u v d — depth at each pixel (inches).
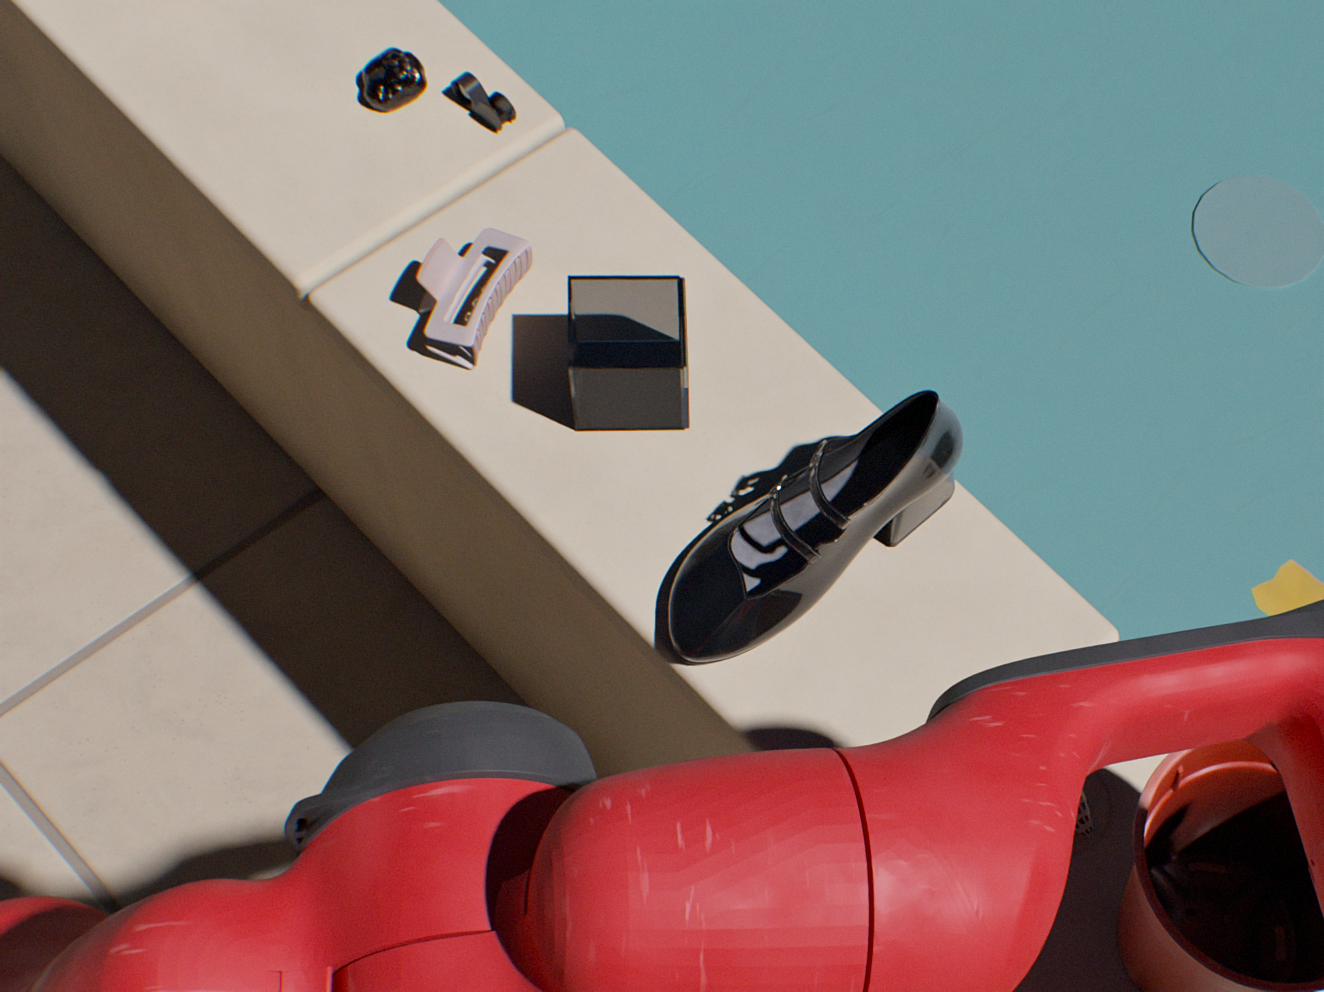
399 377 51.14
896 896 25.29
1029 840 26.42
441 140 54.76
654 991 24.82
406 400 51.14
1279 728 31.28
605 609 49.60
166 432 72.71
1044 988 45.75
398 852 27.13
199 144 53.69
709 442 51.37
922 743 27.18
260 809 66.57
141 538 70.64
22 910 35.11
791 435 51.77
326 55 55.63
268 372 66.35
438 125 54.99
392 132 54.68
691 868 24.70
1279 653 30.54
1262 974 46.41
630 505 50.22
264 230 52.67
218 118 54.17
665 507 50.32
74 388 73.08
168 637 69.00
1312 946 45.72
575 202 54.36
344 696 68.80
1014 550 51.01
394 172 54.07
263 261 52.89
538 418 51.06
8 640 68.28
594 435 51.03
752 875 24.81
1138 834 40.96
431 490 59.95
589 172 54.89
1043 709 28.25
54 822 65.50
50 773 66.25
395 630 70.18
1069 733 28.14
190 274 65.70
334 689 68.87
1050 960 46.08
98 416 72.67
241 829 66.17
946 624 49.78
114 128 60.68
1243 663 30.24
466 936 26.48
